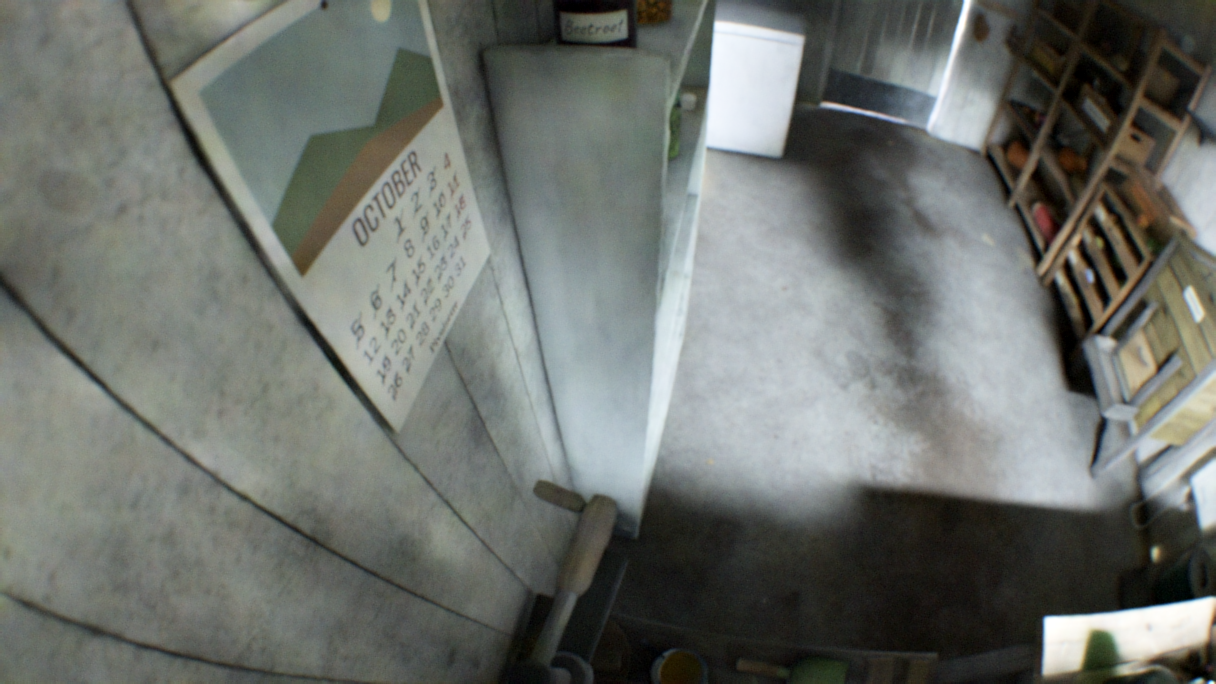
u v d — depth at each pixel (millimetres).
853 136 3101
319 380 345
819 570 1523
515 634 1054
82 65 118
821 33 2890
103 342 167
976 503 1573
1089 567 1288
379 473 445
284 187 266
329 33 260
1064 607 1227
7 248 106
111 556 169
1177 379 1044
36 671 101
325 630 371
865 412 1868
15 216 107
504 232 634
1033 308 2124
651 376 840
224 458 258
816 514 1645
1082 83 1867
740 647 994
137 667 172
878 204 2641
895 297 2215
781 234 2500
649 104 462
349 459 395
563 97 480
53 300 135
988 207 2641
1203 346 900
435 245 465
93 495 161
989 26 2241
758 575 1539
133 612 178
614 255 643
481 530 740
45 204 121
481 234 557
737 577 1543
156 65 159
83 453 157
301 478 335
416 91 374
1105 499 1441
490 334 656
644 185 544
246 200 239
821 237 2478
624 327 754
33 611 111
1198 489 957
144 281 187
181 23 162
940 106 2972
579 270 682
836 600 1452
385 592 475
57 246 133
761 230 2522
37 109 103
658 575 1571
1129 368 1358
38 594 117
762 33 2269
